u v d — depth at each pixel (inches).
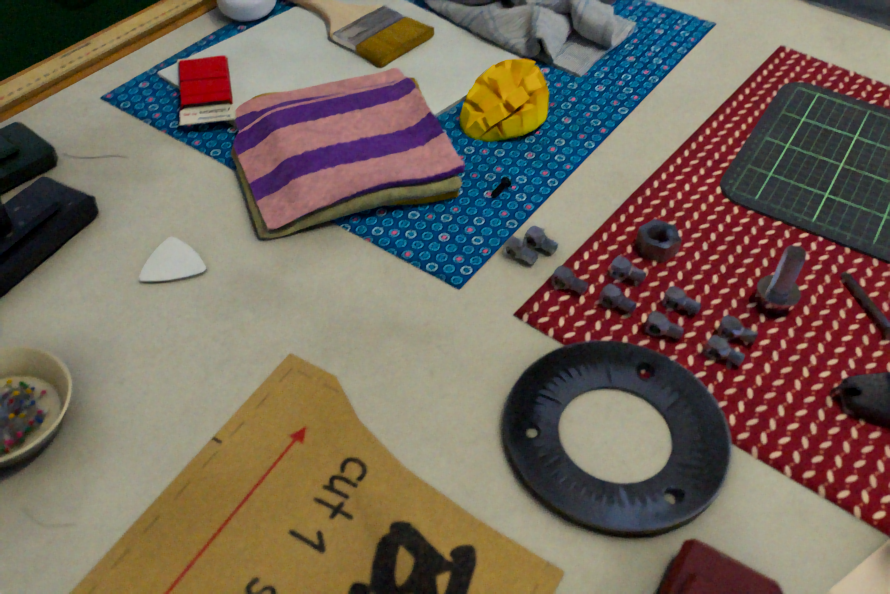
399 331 24.93
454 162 28.40
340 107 30.34
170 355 24.11
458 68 33.96
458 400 23.32
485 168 30.03
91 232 27.40
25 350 23.05
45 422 22.37
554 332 25.00
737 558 20.41
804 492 21.67
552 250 26.95
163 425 22.53
